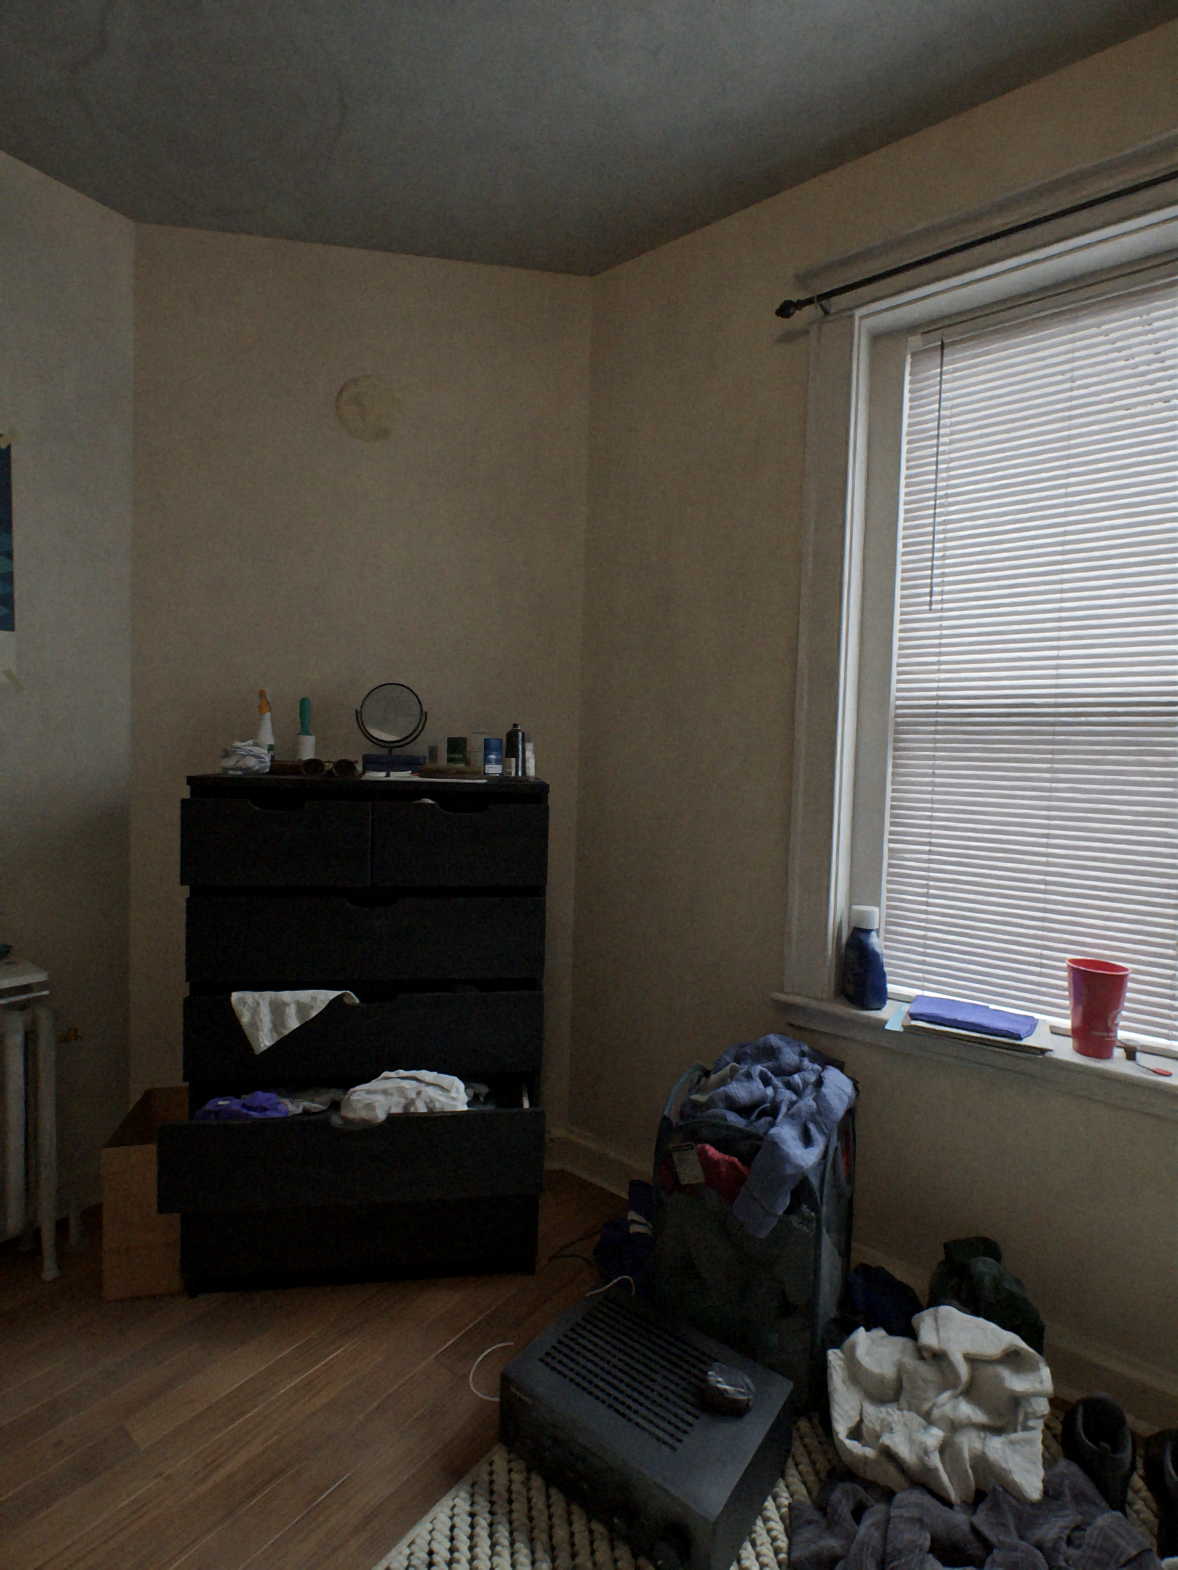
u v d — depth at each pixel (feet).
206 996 5.401
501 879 5.643
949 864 5.704
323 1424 4.568
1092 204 4.549
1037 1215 5.090
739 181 5.969
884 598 5.921
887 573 5.904
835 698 5.821
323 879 5.389
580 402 7.283
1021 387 5.375
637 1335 4.713
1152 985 4.956
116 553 6.658
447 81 5.142
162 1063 6.996
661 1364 4.935
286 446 6.908
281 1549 3.839
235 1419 4.580
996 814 5.506
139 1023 6.950
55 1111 5.720
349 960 5.544
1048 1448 4.564
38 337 6.110
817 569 5.886
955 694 5.671
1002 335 5.673
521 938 5.725
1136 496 4.968
